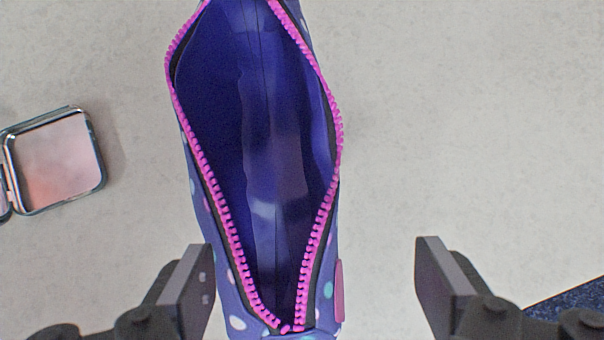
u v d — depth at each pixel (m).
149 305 0.111
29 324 0.283
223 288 0.213
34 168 0.301
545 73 0.309
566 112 0.304
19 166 0.302
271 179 0.288
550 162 0.298
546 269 0.285
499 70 0.310
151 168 0.301
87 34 0.320
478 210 0.292
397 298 0.283
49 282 0.288
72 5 0.324
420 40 0.315
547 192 0.294
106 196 0.297
